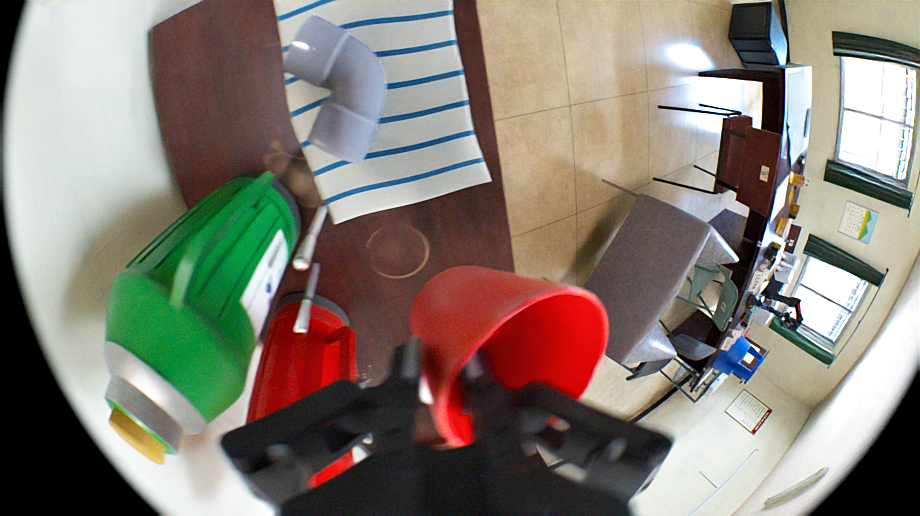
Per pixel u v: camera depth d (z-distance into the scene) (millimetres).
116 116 152
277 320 297
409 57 345
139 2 169
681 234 1031
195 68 248
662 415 3163
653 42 1544
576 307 155
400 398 75
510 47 1263
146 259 98
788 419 1574
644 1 1463
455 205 409
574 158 1505
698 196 2059
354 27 315
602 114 1510
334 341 291
